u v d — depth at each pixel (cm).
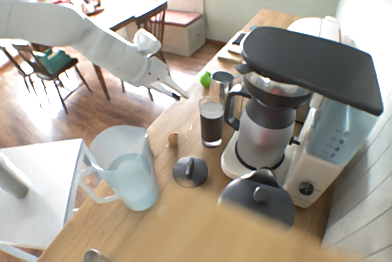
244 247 5.2
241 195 31.8
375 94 26.7
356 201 35.6
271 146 47.3
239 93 48.1
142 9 208.5
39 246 51.3
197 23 265.5
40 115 222.3
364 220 29.1
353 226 32.2
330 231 42.1
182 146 66.9
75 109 223.8
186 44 267.2
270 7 222.7
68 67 200.8
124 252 46.2
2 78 301.3
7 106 242.2
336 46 36.6
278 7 217.8
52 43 29.6
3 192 63.3
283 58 33.4
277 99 36.8
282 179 52.6
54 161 72.6
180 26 251.5
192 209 6.0
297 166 41.5
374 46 49.3
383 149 31.6
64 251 45.7
